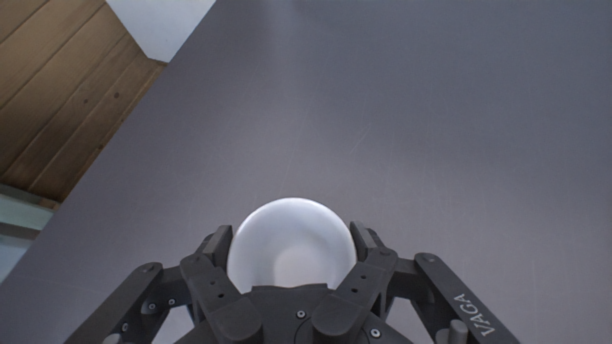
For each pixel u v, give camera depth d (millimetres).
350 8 324
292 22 320
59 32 842
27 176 876
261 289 104
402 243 208
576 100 251
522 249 201
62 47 864
